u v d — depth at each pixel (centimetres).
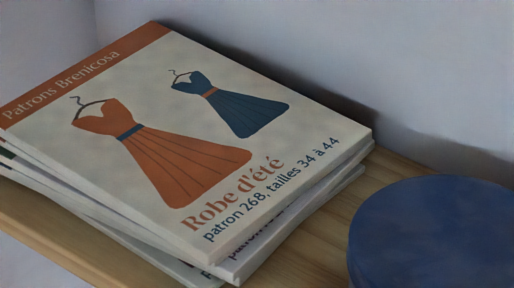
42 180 84.8
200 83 90.3
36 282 112.6
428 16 82.2
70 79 90.8
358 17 86.2
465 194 78.0
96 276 81.1
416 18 82.9
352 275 74.2
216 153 83.8
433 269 72.7
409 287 71.5
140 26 96.4
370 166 88.8
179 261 80.4
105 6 103.9
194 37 98.5
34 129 86.1
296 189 81.0
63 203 84.8
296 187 81.0
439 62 83.5
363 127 85.9
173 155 83.7
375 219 76.2
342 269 80.5
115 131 85.8
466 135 85.2
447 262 73.2
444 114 85.5
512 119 81.9
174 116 87.1
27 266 110.7
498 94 81.6
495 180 85.5
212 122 86.5
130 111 87.6
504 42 79.2
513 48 79.0
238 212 79.0
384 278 72.1
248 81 90.4
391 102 88.2
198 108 87.8
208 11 96.0
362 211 76.7
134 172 82.3
